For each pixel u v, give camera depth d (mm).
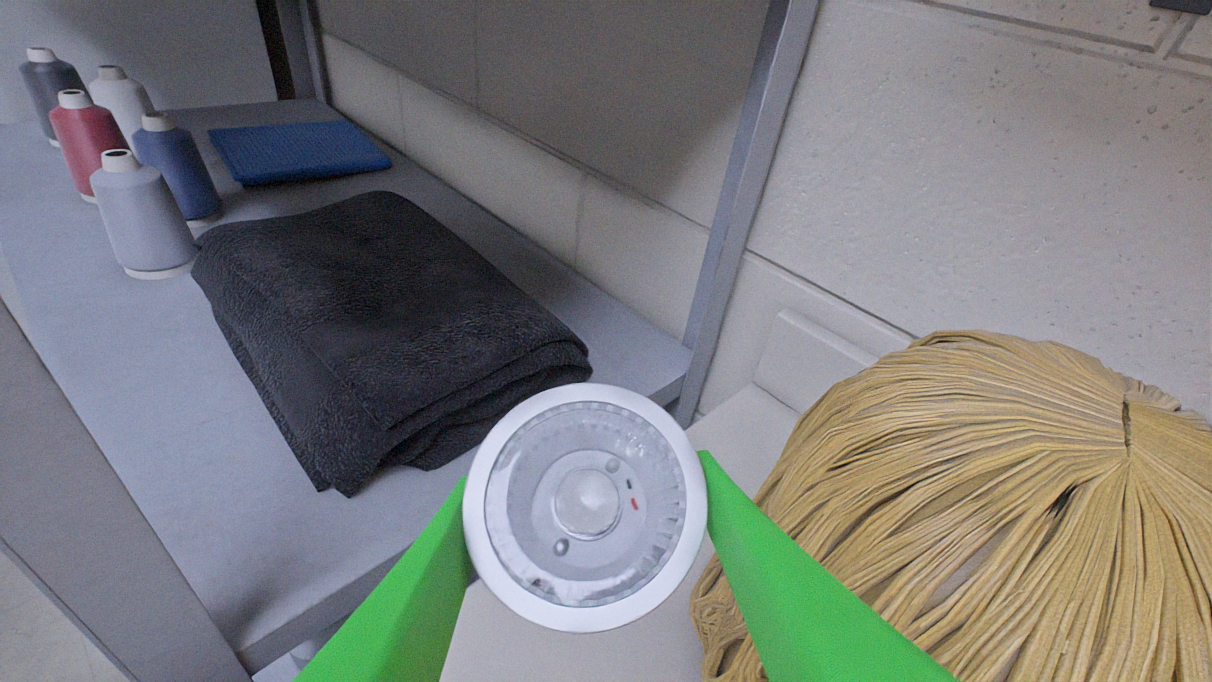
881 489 197
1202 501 172
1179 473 179
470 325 447
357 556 352
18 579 1145
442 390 396
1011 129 335
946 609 165
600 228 627
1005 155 341
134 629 245
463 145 762
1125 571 156
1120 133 302
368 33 832
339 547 355
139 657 255
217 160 761
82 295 509
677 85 488
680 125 501
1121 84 295
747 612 92
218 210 640
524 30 597
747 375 553
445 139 789
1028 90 323
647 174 549
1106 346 341
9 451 178
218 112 895
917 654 62
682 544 109
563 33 559
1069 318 349
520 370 442
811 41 396
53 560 205
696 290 537
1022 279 359
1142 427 192
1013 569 161
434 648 87
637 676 310
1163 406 211
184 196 602
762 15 414
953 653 162
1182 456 187
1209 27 267
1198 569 157
